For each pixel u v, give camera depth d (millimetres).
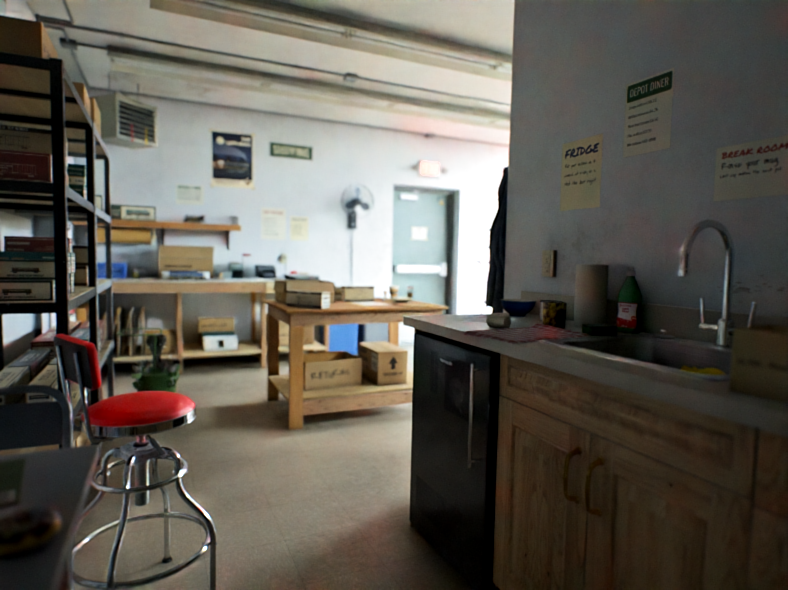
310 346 5455
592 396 1261
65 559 692
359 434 3312
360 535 2105
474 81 4564
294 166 5900
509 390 1551
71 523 762
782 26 1375
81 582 1473
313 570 1863
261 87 4604
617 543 1196
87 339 2780
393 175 6433
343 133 6120
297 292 3522
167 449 1651
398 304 3819
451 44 3735
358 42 3612
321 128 6003
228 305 5700
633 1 1805
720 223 1395
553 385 1383
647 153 1759
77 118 2557
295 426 3373
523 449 1495
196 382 4573
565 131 2113
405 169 6497
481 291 7119
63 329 1870
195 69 4125
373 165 6310
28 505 813
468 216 6943
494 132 6358
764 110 1418
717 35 1535
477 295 7095
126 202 5206
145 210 5092
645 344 1622
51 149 1964
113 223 4906
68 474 930
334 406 3479
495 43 3758
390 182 6422
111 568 1445
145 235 5088
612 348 1586
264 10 3166
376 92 4885
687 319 1612
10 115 2507
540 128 2251
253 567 1874
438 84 4661
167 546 1896
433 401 1940
